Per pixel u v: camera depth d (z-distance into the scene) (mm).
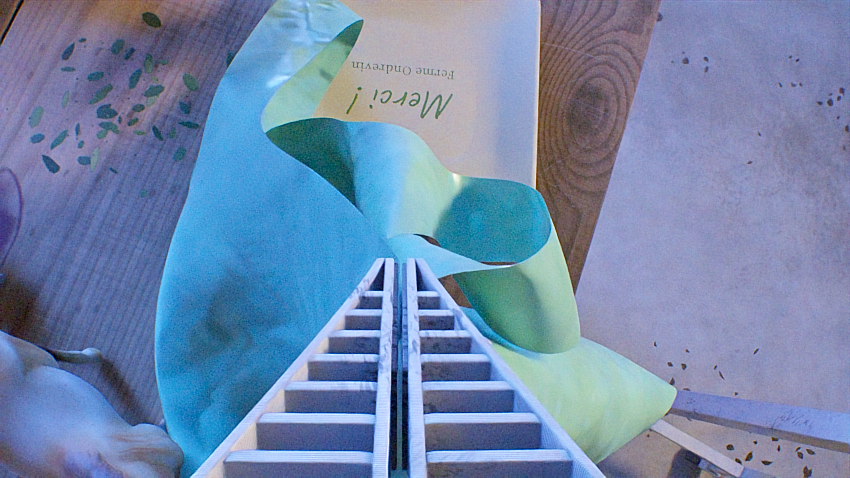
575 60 438
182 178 402
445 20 427
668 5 1460
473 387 100
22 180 393
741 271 1374
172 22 418
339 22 373
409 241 202
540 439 93
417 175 270
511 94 420
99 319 385
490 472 85
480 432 93
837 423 484
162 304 343
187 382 341
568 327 211
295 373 103
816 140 1441
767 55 1464
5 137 396
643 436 1299
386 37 422
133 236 394
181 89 411
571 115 431
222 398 350
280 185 280
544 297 190
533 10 423
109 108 405
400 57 421
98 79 407
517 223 316
